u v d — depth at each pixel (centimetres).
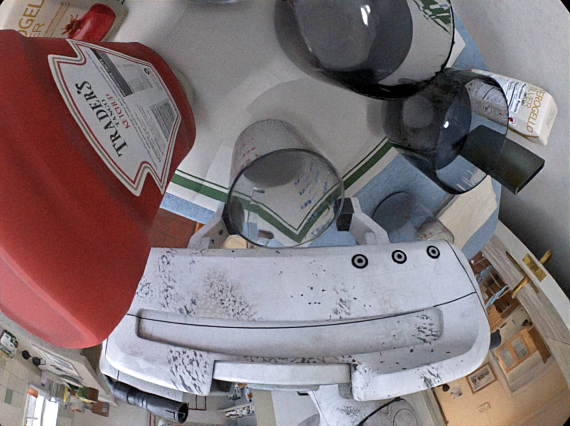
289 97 16.0
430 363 5.7
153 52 9.0
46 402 78.3
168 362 7.2
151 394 7.3
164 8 10.0
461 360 5.4
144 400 6.8
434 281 8.8
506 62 13.8
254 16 11.8
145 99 7.1
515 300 243.3
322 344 7.9
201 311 9.0
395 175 22.0
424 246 10.2
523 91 9.1
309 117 17.2
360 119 17.8
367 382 6.1
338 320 8.5
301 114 17.0
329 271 9.9
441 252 9.7
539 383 100.7
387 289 8.9
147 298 9.4
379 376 5.8
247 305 9.1
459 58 14.4
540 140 9.3
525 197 37.2
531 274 29.6
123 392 6.8
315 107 16.8
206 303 9.2
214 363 7.4
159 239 130.7
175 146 9.2
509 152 14.3
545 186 24.4
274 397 116.8
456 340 6.4
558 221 25.4
